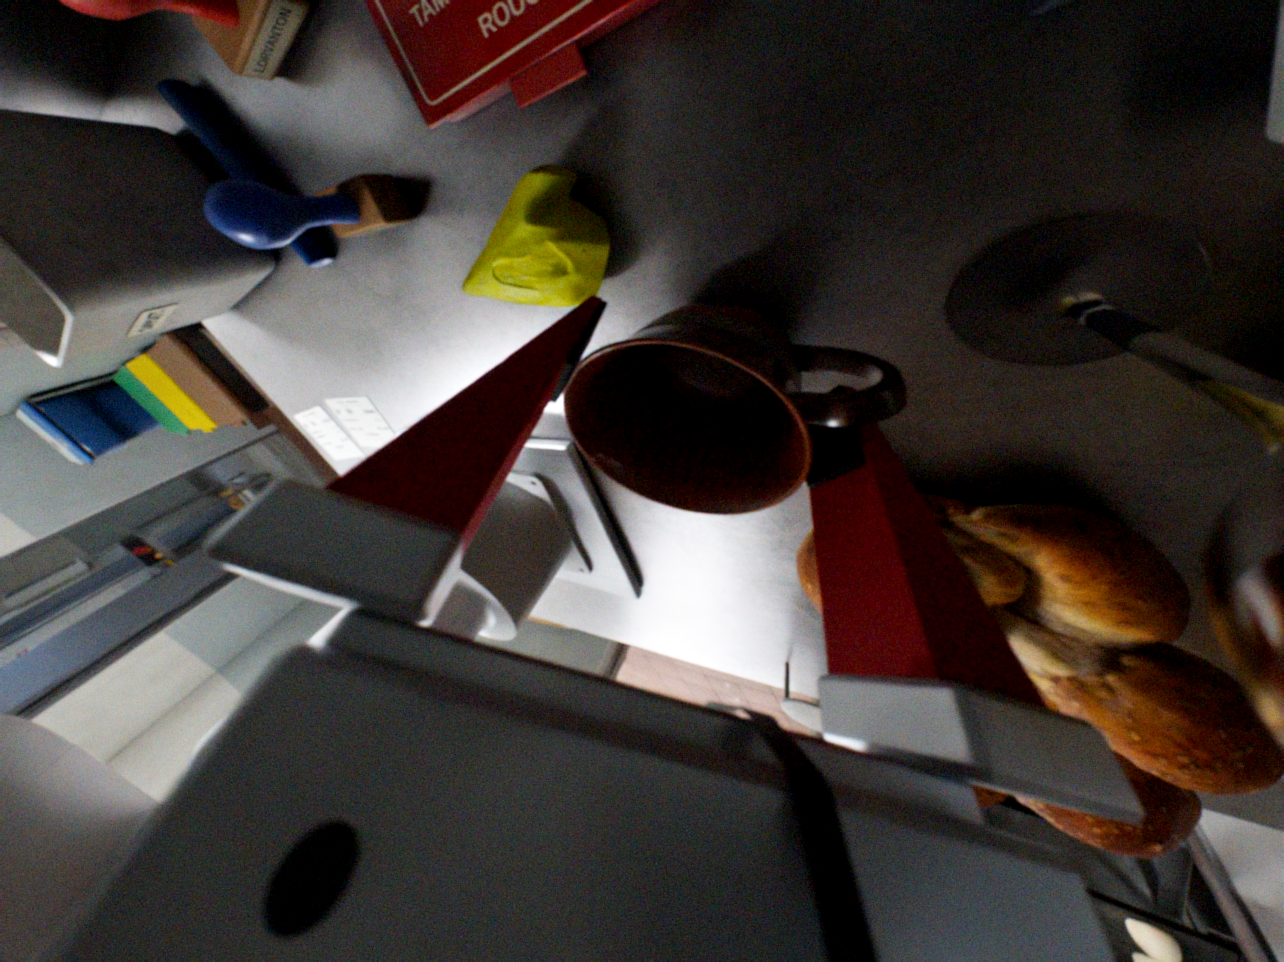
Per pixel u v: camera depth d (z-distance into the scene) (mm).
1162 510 145
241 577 2836
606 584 331
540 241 155
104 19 222
